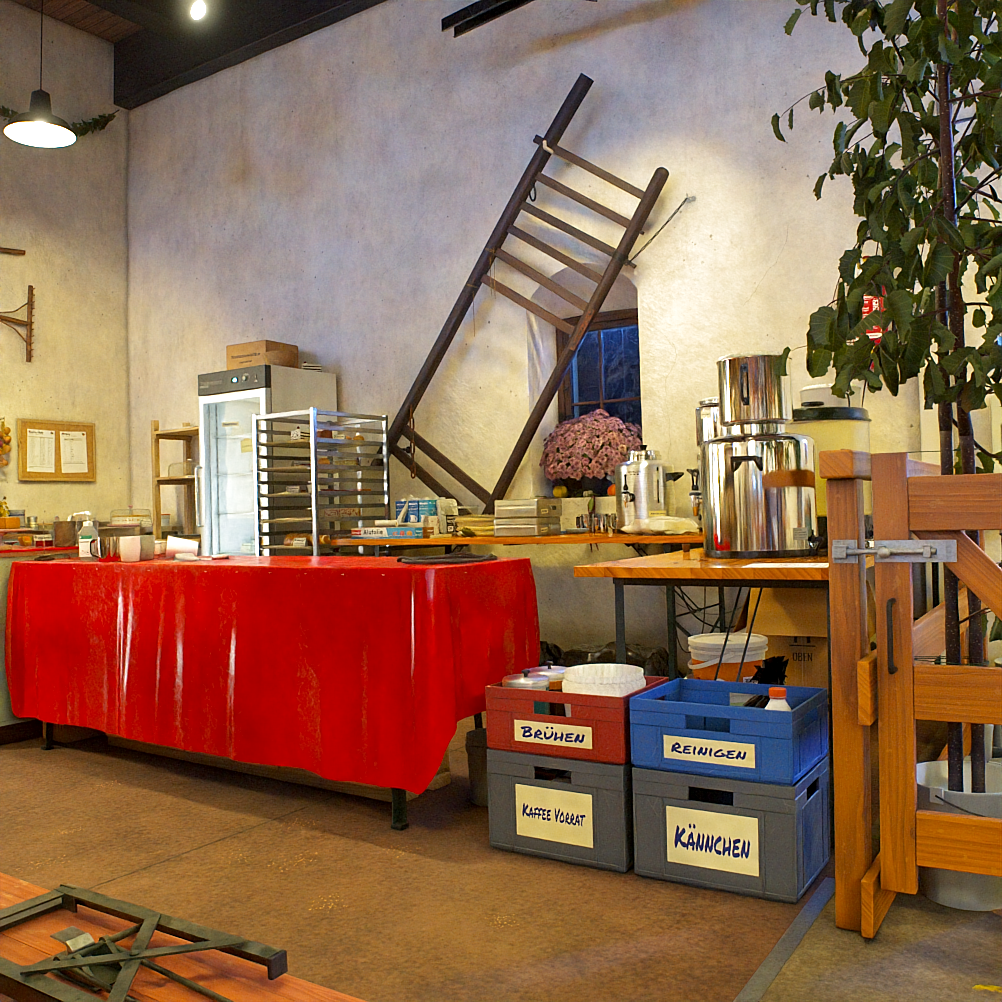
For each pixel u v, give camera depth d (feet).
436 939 6.576
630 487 14.957
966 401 5.847
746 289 15.450
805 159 14.935
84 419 22.884
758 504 9.033
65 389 22.474
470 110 18.369
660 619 16.269
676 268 16.090
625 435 16.945
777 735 6.981
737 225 15.518
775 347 15.208
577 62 17.144
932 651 8.541
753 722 7.082
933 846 6.177
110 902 4.170
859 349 6.304
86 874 7.890
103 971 3.747
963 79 6.870
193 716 10.366
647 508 14.862
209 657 10.256
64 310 22.511
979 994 5.498
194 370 22.630
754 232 15.363
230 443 19.865
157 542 12.425
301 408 19.110
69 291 22.639
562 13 17.324
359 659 9.040
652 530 13.696
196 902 7.289
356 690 9.057
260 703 9.739
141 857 8.294
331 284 20.275
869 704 6.257
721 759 7.224
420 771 8.592
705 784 7.290
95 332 23.204
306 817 9.362
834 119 14.696
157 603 10.779
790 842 6.942
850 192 14.542
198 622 10.360
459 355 18.495
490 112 18.126
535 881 7.583
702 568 8.008
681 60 16.065
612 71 16.748
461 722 13.471
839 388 6.198
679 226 16.058
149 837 8.826
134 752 12.116
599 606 16.884
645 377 16.443
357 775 9.050
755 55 15.354
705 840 7.293
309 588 9.429
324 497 19.590
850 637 6.464
